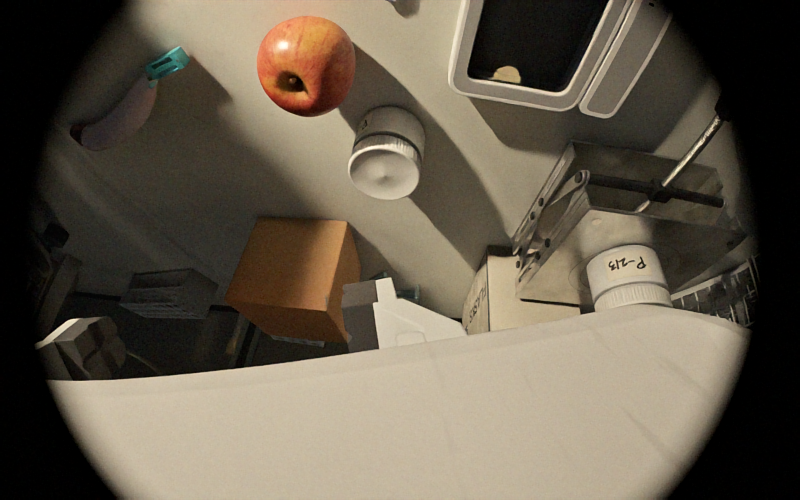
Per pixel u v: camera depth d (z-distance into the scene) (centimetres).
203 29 23.2
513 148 30.1
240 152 34.8
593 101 22.8
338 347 71.1
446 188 35.9
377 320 8.0
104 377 8.3
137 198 44.8
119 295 91.2
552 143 29.0
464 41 20.7
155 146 35.2
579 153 28.9
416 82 25.8
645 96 23.4
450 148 31.1
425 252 47.9
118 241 58.4
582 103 23.1
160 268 67.0
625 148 27.8
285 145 33.3
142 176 40.2
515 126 28.0
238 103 29.3
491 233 41.9
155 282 73.3
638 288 24.5
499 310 39.1
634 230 25.1
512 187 34.5
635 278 24.9
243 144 33.8
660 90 22.6
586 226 25.5
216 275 65.2
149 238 55.5
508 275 41.6
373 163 26.6
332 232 42.5
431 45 23.0
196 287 64.6
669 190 25.2
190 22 22.7
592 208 23.8
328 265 39.8
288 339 57.8
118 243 59.2
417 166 26.4
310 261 40.3
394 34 22.7
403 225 42.8
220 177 38.9
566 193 28.9
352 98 27.8
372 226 43.9
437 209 39.2
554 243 29.5
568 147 28.3
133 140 34.6
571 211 26.8
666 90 22.5
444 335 6.1
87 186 43.5
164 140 34.2
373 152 25.6
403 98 27.2
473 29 19.9
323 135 31.6
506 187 34.6
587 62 20.4
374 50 23.9
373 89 26.8
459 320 69.5
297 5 21.4
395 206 39.6
